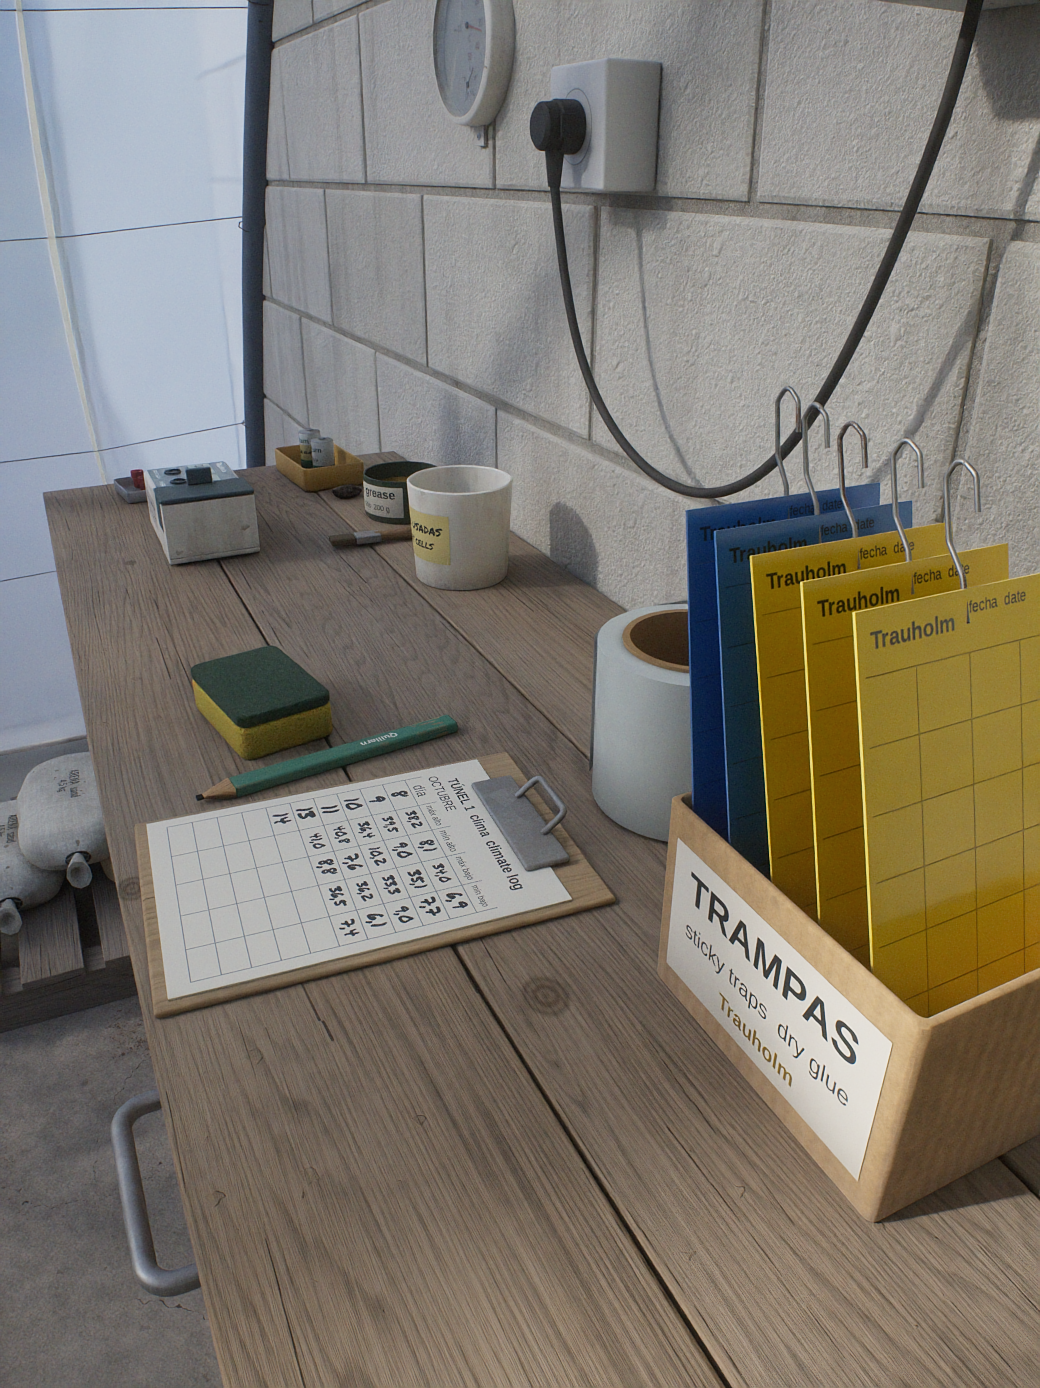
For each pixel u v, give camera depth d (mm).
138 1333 1175
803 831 400
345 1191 379
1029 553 507
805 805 398
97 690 740
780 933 383
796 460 653
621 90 687
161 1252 1269
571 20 783
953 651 347
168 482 1000
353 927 505
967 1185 382
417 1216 370
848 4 537
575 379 894
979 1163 385
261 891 529
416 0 1038
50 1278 1233
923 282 533
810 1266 353
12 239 1689
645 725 550
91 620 854
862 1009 347
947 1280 348
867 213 564
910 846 351
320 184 1471
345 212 1378
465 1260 355
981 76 475
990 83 472
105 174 1669
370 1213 371
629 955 497
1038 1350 325
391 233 1234
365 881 537
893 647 335
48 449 2005
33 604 2203
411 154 1130
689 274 716
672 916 457
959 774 356
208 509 956
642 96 695
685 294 725
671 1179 385
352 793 612
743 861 399
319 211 1485
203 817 588
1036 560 504
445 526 885
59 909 1721
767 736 385
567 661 789
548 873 545
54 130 1577
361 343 1438
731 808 416
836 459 620
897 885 351
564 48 801
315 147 1445
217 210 1803
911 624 337
